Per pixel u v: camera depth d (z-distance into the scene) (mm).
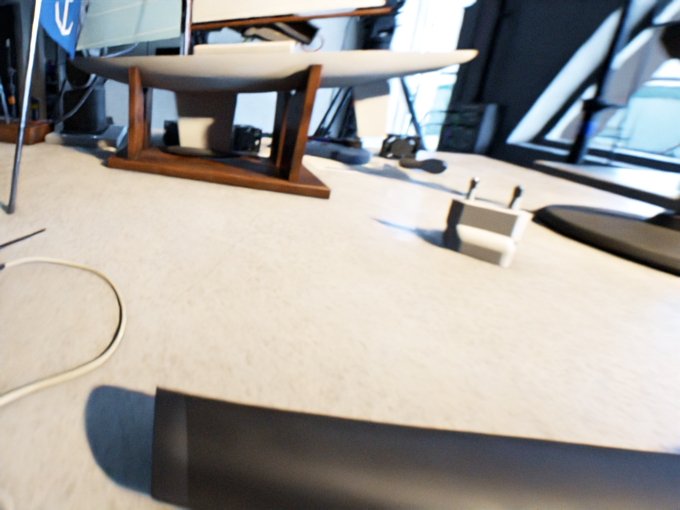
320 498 55
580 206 213
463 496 51
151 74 315
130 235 196
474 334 115
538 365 100
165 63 299
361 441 62
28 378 99
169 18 329
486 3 1407
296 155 260
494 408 87
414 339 114
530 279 148
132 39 355
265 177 282
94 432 84
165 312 130
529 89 1178
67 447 80
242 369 103
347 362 105
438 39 2143
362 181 307
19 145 222
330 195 255
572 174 351
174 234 197
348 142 381
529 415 84
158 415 71
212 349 111
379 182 304
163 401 74
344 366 103
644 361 99
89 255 172
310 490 56
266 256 172
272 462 60
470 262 164
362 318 125
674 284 139
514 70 1249
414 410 88
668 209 263
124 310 128
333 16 264
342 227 207
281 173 295
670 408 82
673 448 72
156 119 3581
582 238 181
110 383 98
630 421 80
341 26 2625
